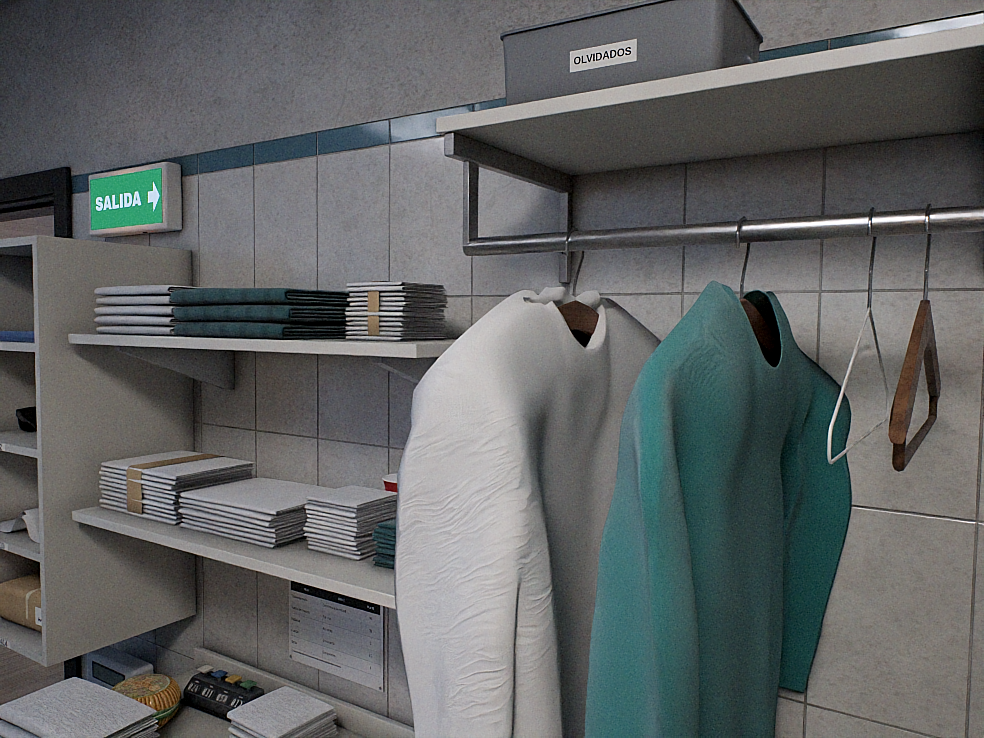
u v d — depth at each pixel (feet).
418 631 2.770
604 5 4.084
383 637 5.140
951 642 3.331
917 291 3.348
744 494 2.625
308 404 5.449
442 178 4.719
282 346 4.031
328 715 5.006
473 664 2.505
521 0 4.359
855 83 2.587
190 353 5.537
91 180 6.564
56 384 5.251
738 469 2.489
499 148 3.596
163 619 6.013
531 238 3.256
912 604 3.408
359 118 5.067
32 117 7.342
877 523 3.472
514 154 3.719
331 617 5.397
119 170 6.344
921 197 3.321
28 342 5.395
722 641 2.436
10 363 6.076
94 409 5.481
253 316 4.232
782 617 3.373
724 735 2.458
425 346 3.591
